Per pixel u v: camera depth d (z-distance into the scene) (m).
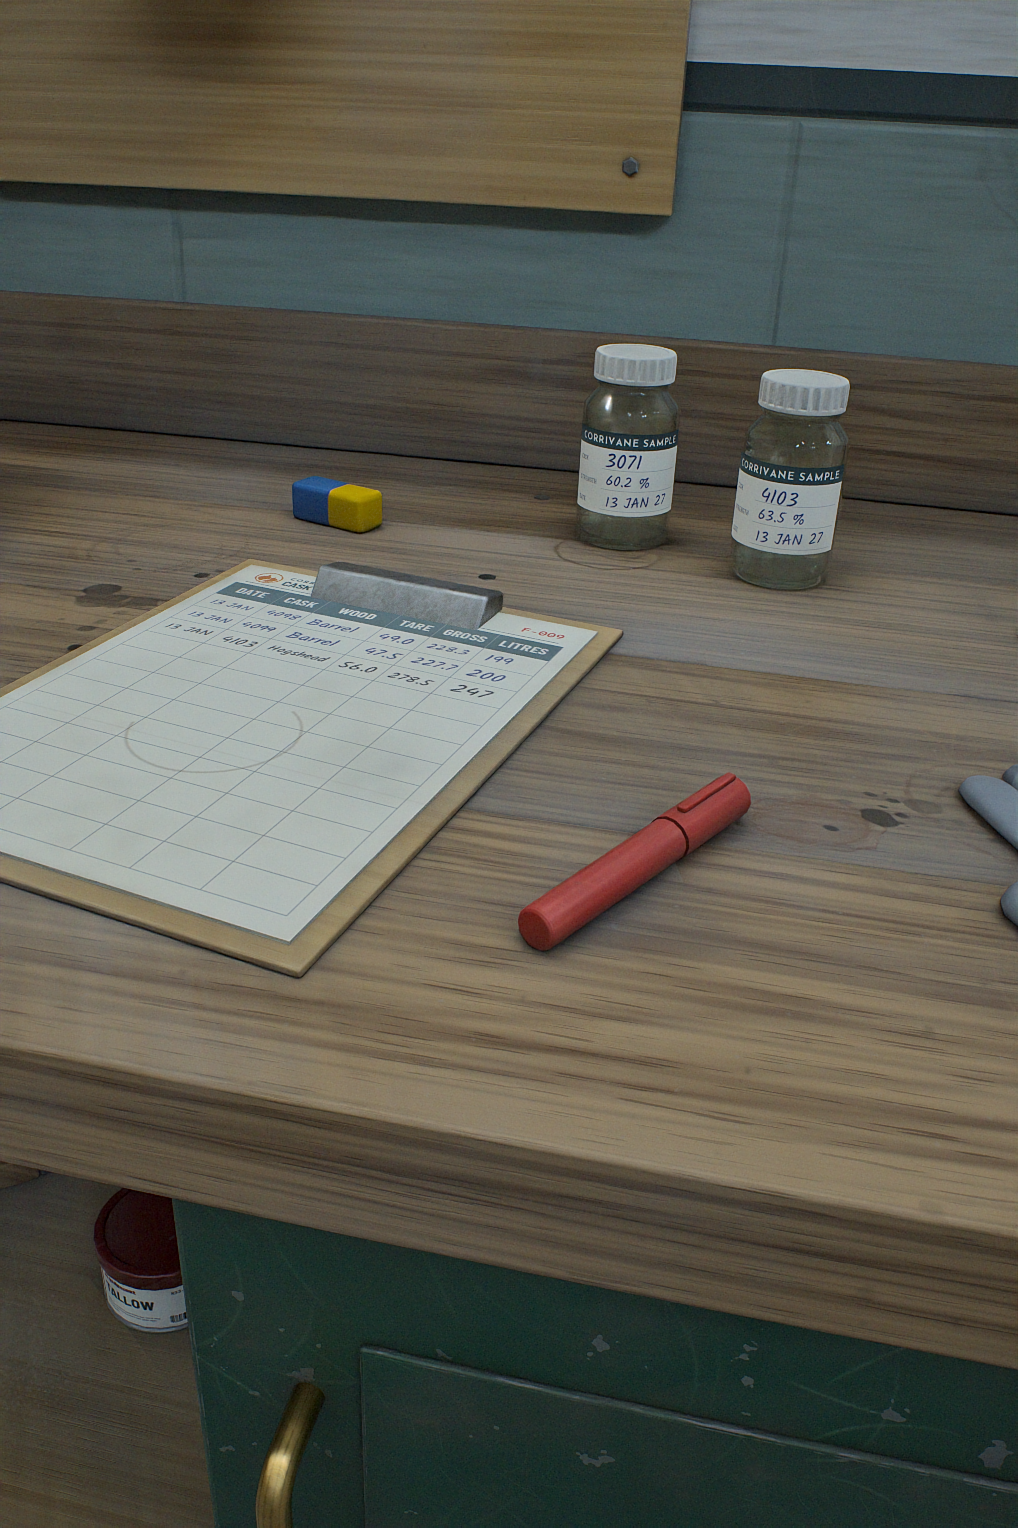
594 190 0.854
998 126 0.805
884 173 0.831
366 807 0.485
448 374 0.925
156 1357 0.720
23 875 0.438
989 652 0.660
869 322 0.875
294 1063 0.366
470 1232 0.362
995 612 0.713
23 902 0.431
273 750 0.524
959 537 0.836
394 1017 0.385
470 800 0.505
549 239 0.896
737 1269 0.346
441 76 0.842
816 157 0.836
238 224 0.938
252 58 0.863
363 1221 0.370
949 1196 0.329
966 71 0.795
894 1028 0.389
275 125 0.879
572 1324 0.399
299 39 0.851
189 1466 0.663
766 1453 0.403
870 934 0.433
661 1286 0.355
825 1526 0.414
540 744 0.550
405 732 0.542
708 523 0.842
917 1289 0.335
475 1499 0.449
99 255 0.971
